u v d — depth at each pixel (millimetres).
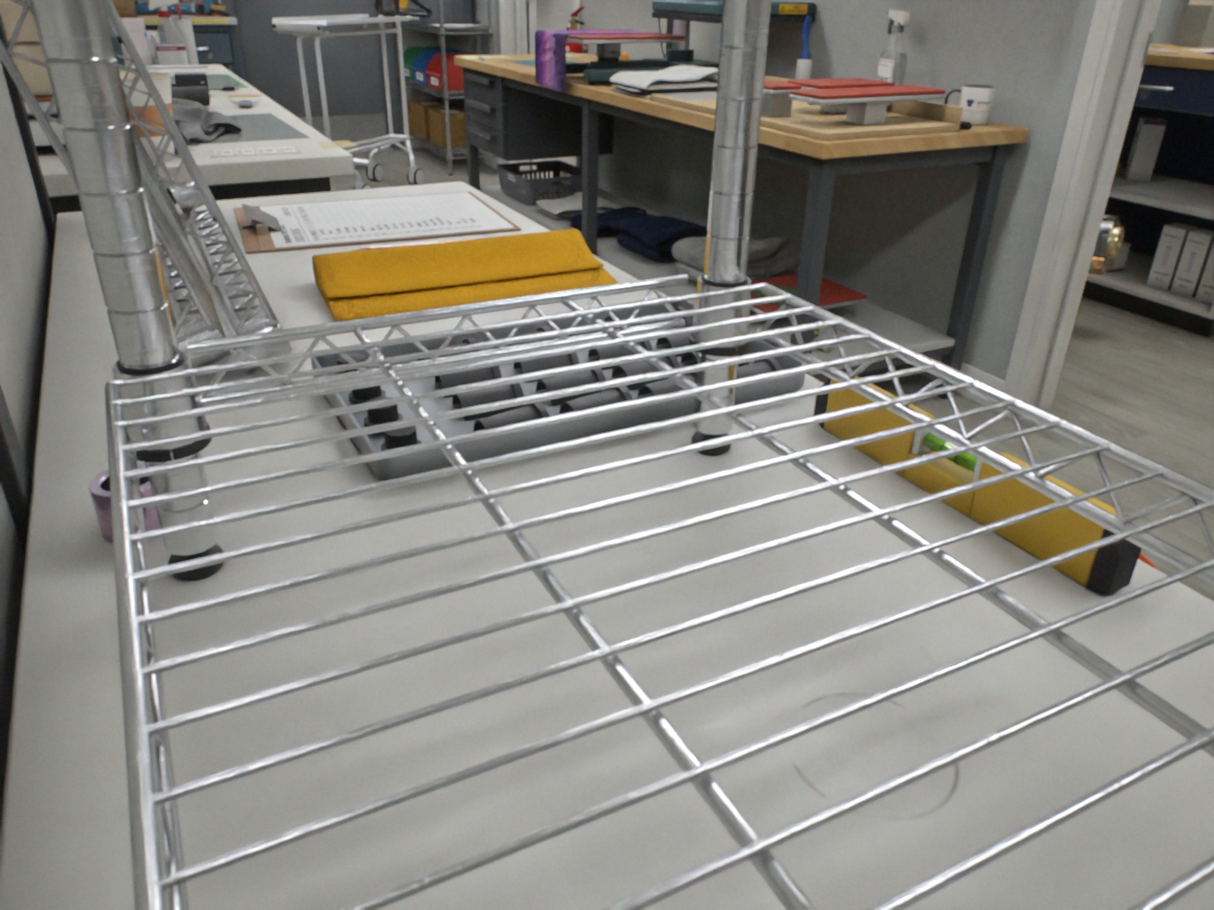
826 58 3078
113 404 376
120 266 385
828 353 2572
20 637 420
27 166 1042
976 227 2550
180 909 206
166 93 1222
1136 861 322
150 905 175
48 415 628
